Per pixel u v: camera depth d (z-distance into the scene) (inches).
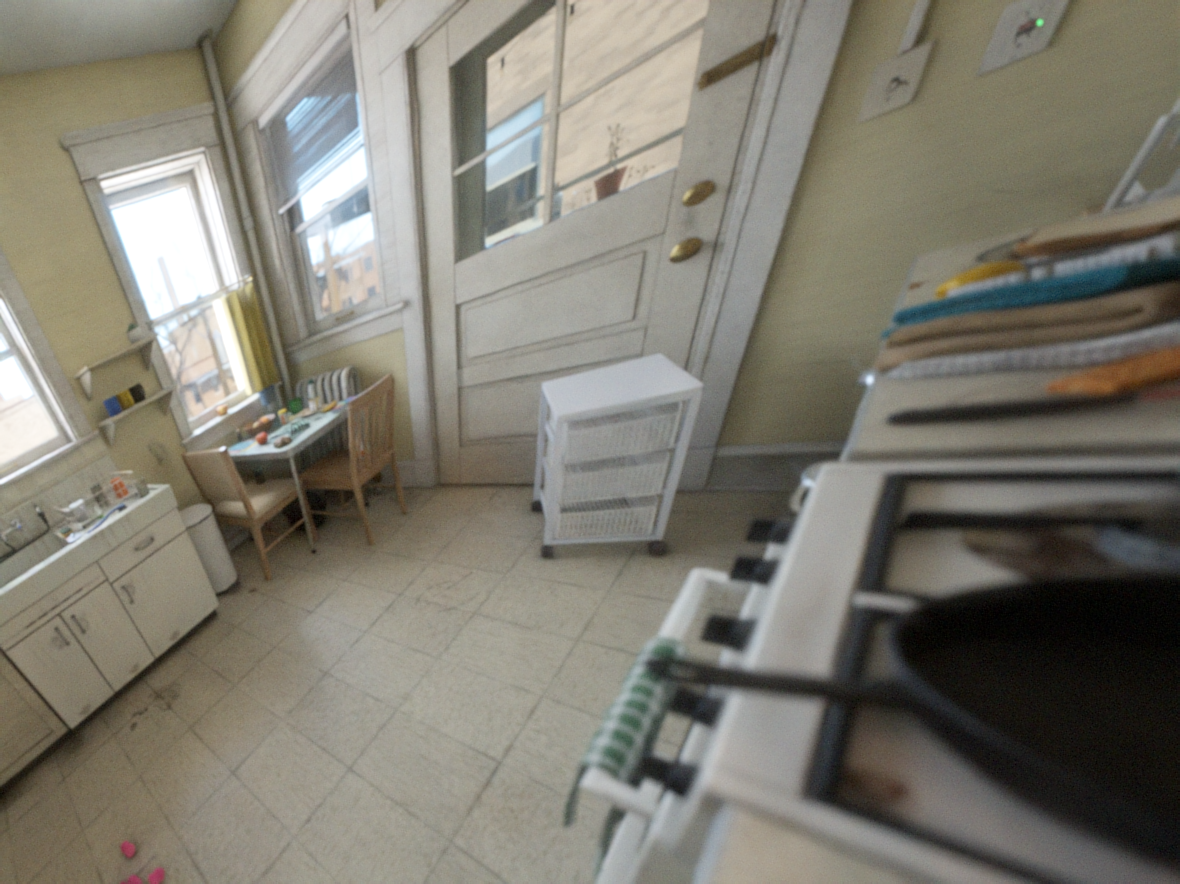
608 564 57.83
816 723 12.32
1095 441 15.08
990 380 19.08
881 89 37.82
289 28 68.44
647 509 53.86
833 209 42.67
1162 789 8.56
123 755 67.21
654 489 52.23
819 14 37.83
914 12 35.15
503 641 54.84
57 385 78.20
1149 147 27.05
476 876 36.62
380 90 64.06
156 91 76.26
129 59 72.58
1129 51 30.89
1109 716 9.59
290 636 73.94
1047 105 33.63
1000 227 37.34
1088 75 32.15
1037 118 34.12
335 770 50.06
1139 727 9.30
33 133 67.42
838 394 48.52
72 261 75.21
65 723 73.66
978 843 9.69
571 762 40.59
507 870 36.08
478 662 53.86
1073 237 23.02
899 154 38.85
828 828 10.59
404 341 83.16
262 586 91.91
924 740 11.36
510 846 37.32
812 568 15.95
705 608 47.28
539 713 45.56
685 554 54.02
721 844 10.92
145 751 65.88
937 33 35.10
